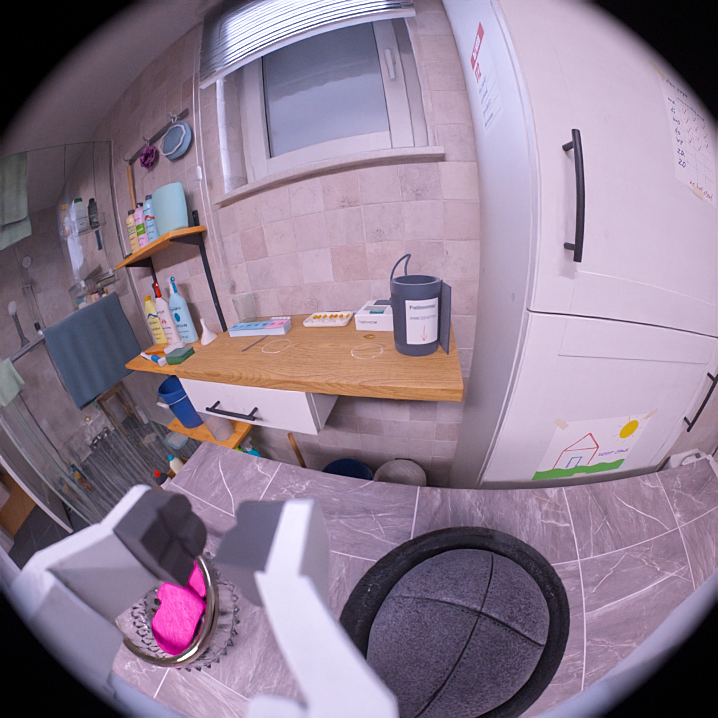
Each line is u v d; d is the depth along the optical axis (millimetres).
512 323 352
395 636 124
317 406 512
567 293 251
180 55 274
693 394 219
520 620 103
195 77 357
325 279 706
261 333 662
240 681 114
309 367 479
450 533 227
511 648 84
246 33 240
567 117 132
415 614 136
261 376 469
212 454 503
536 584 142
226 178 594
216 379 512
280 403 495
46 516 606
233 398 534
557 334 283
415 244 596
